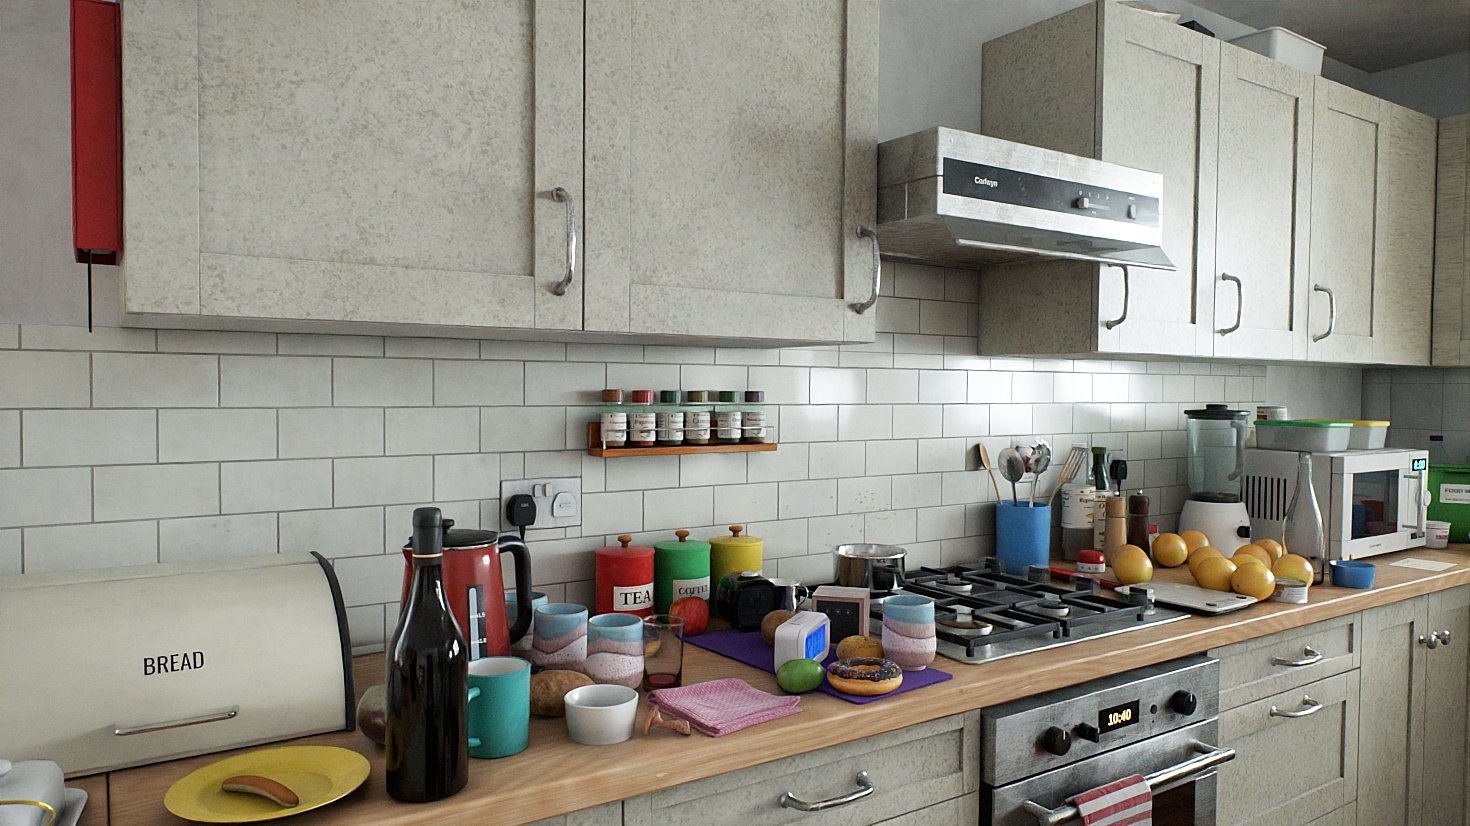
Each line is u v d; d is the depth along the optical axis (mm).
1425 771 2335
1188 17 2691
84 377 1307
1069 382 2445
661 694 1286
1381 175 2647
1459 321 2788
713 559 1787
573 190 1342
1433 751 2357
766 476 1935
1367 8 2718
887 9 2082
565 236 1337
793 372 1965
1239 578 1942
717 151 1478
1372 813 2205
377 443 1520
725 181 1488
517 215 1307
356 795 1005
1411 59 3134
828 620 1498
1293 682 1977
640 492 1779
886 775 1373
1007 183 1621
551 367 1676
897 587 1826
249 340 1416
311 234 1165
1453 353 2802
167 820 945
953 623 1637
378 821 946
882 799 1359
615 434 1687
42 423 1283
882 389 2099
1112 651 1580
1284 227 2392
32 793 867
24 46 1265
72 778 1042
